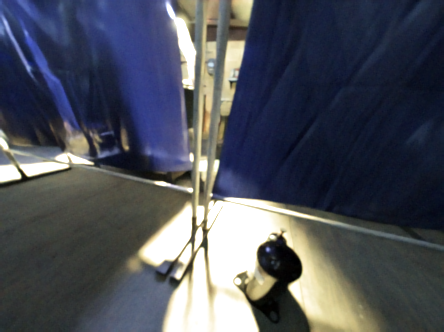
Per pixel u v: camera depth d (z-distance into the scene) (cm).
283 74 228.9
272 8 231.7
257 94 252.1
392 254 68.2
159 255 57.8
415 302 49.8
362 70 202.1
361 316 44.9
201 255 59.4
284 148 259.1
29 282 45.7
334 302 47.8
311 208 98.8
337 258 63.6
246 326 40.5
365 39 187.9
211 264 56.2
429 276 59.3
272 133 276.1
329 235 76.3
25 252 54.4
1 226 64.2
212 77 259.0
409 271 60.7
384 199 86.9
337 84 181.9
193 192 59.1
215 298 46.0
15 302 41.0
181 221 76.6
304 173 164.7
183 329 38.8
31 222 67.8
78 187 98.4
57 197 86.5
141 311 41.5
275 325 41.2
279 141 279.4
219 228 74.3
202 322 40.5
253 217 84.7
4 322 37.2
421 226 84.1
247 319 41.9
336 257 64.0
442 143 110.5
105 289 45.7
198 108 42.1
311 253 64.9
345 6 206.8
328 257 63.7
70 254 55.1
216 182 105.3
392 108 189.4
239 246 65.1
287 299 47.4
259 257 38.6
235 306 44.5
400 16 206.7
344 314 45.0
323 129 249.3
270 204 99.1
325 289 51.3
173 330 38.5
